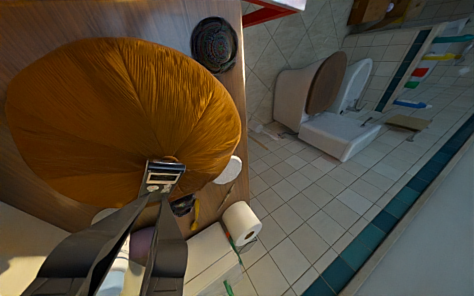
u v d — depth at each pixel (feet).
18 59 0.441
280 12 1.242
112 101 0.386
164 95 0.432
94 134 0.404
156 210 1.061
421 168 2.936
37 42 0.443
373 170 3.051
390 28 6.100
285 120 4.586
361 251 2.000
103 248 0.239
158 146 0.506
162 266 0.252
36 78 0.344
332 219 2.382
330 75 3.204
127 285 1.076
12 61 0.438
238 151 1.185
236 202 1.607
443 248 1.935
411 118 3.949
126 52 0.367
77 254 0.218
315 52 4.635
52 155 0.417
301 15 3.719
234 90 0.874
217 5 0.620
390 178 2.846
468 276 1.707
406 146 3.477
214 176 0.850
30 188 0.619
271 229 2.384
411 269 1.816
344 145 3.063
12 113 0.361
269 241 2.248
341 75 3.432
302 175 3.193
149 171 0.463
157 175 0.493
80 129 0.386
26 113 0.360
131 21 0.518
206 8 0.606
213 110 0.540
